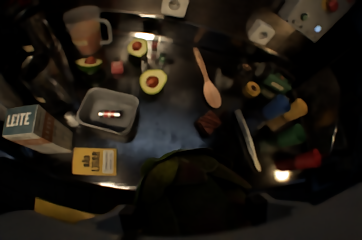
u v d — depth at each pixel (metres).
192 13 0.457
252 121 0.498
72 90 0.349
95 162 0.312
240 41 0.537
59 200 0.831
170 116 0.420
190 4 0.423
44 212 0.249
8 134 0.139
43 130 0.191
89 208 0.896
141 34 0.517
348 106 0.585
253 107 0.527
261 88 0.588
